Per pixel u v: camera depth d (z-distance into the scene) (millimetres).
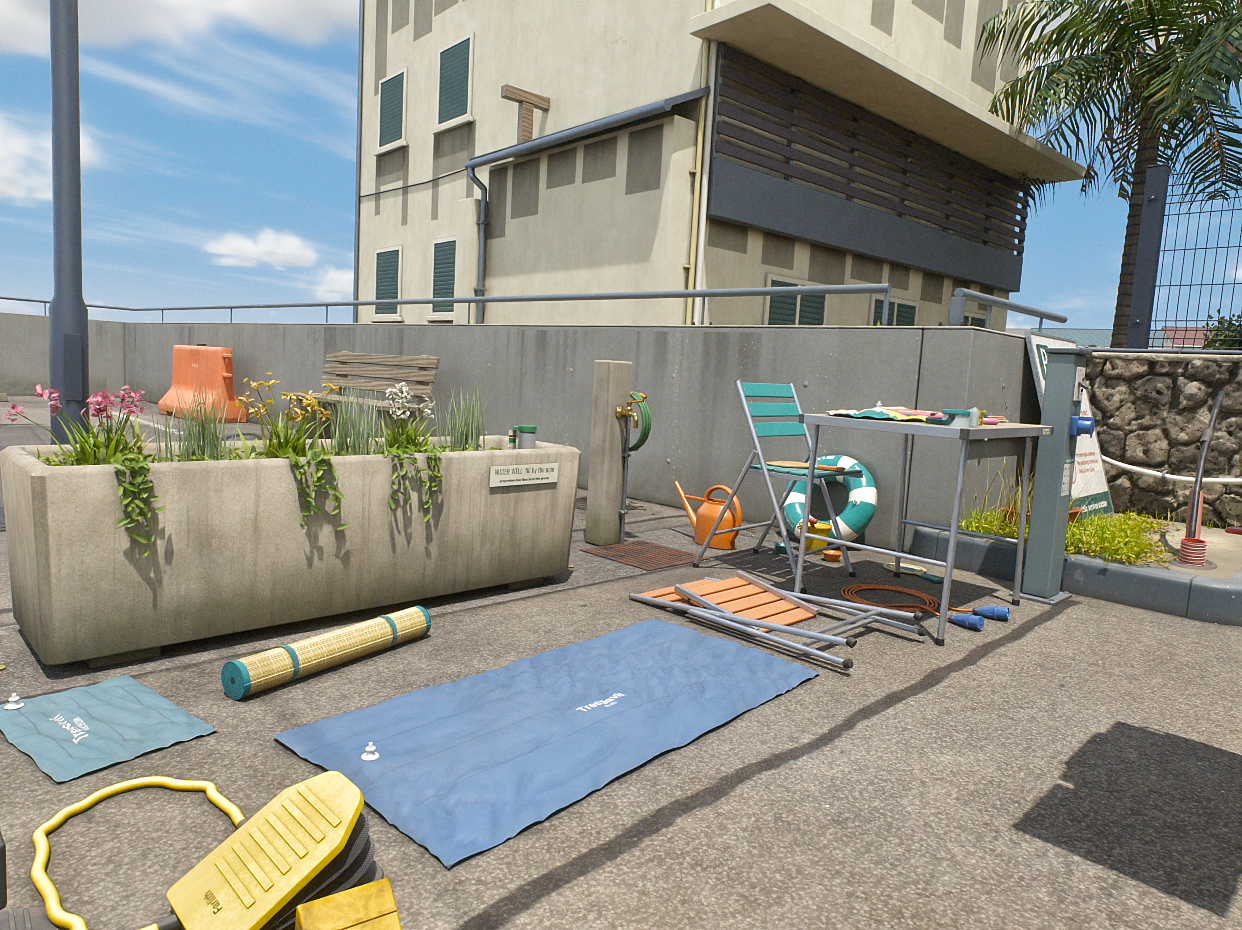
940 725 1961
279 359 8444
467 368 6268
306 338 8024
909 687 2196
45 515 1861
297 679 2020
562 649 2314
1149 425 4549
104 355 11635
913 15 10517
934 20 10865
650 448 5034
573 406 5485
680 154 8028
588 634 2485
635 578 3185
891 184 10632
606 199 8717
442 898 1229
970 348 3703
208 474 2095
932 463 3849
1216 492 4341
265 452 2446
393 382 6986
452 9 12169
